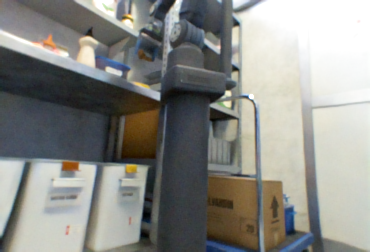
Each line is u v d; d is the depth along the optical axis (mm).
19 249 759
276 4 2115
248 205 1084
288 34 1987
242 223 1086
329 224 1533
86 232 988
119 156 1588
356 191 1480
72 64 835
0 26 1183
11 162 742
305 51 1820
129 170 1044
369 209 1437
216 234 1155
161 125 1181
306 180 1648
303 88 1777
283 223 1215
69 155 1346
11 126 1160
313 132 1683
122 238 1005
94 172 942
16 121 1176
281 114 1895
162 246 766
